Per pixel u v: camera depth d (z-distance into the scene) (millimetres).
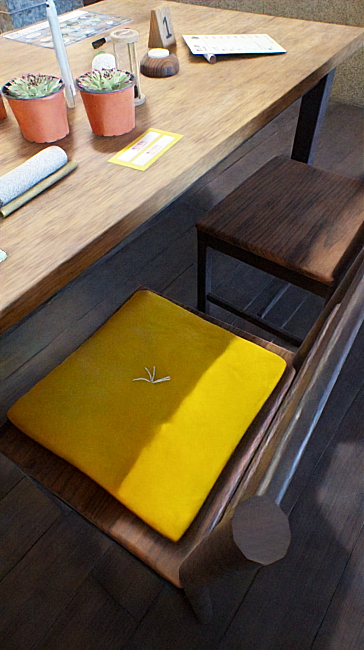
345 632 749
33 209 530
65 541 858
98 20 1105
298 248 870
